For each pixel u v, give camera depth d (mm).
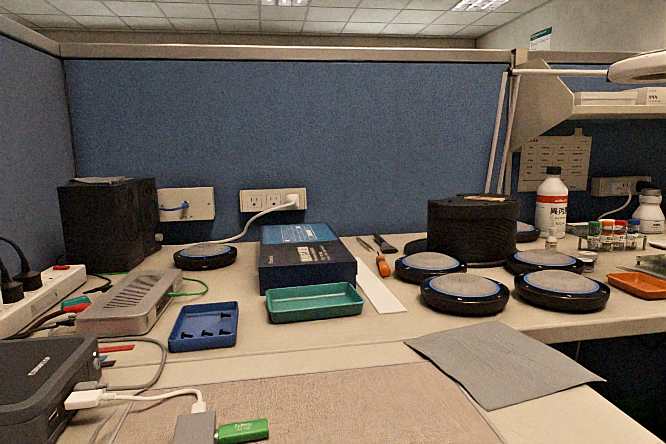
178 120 972
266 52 975
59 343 398
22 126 760
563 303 551
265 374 424
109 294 586
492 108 1087
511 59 1073
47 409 319
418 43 6746
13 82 739
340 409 360
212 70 965
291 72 993
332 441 321
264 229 930
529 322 533
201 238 1027
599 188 1140
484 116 1087
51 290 612
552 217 857
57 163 880
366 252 896
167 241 1015
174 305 615
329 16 5538
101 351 476
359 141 1047
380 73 1026
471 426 335
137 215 831
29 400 309
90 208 754
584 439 322
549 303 561
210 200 968
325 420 346
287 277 649
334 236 844
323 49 994
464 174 1106
